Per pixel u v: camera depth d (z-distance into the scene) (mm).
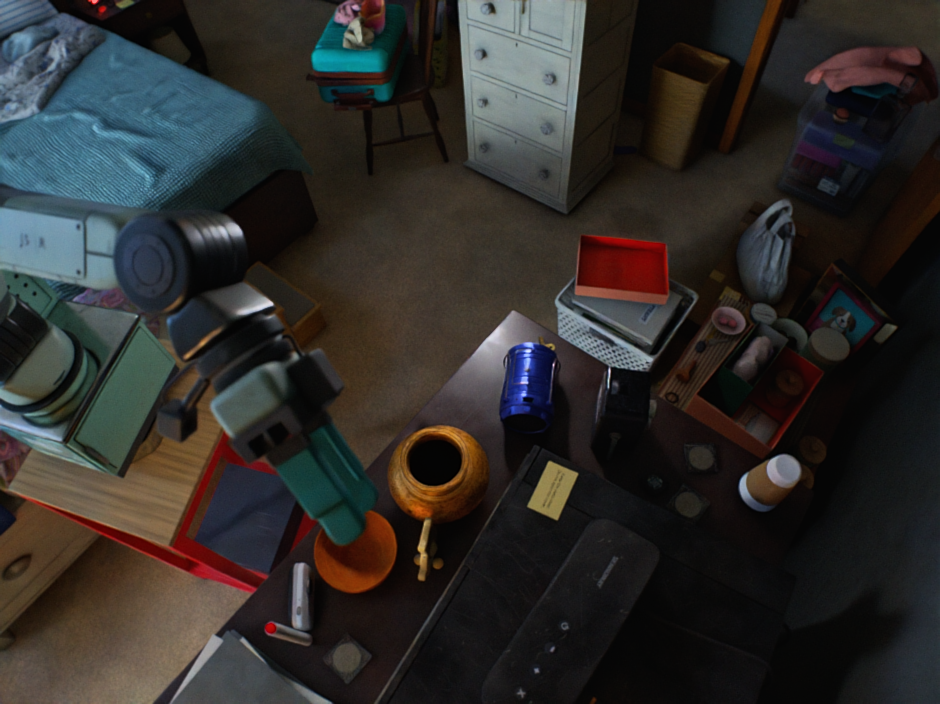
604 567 674
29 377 809
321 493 380
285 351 396
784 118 2898
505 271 2416
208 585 1791
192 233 363
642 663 666
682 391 1534
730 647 653
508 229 2545
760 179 2645
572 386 966
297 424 362
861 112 2230
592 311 1895
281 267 2513
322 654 763
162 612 1747
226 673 728
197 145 1998
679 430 910
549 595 661
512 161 2558
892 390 1366
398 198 2698
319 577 821
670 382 1551
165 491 1030
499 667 621
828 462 1559
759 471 789
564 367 986
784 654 1029
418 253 2501
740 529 818
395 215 2637
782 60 3209
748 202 2564
